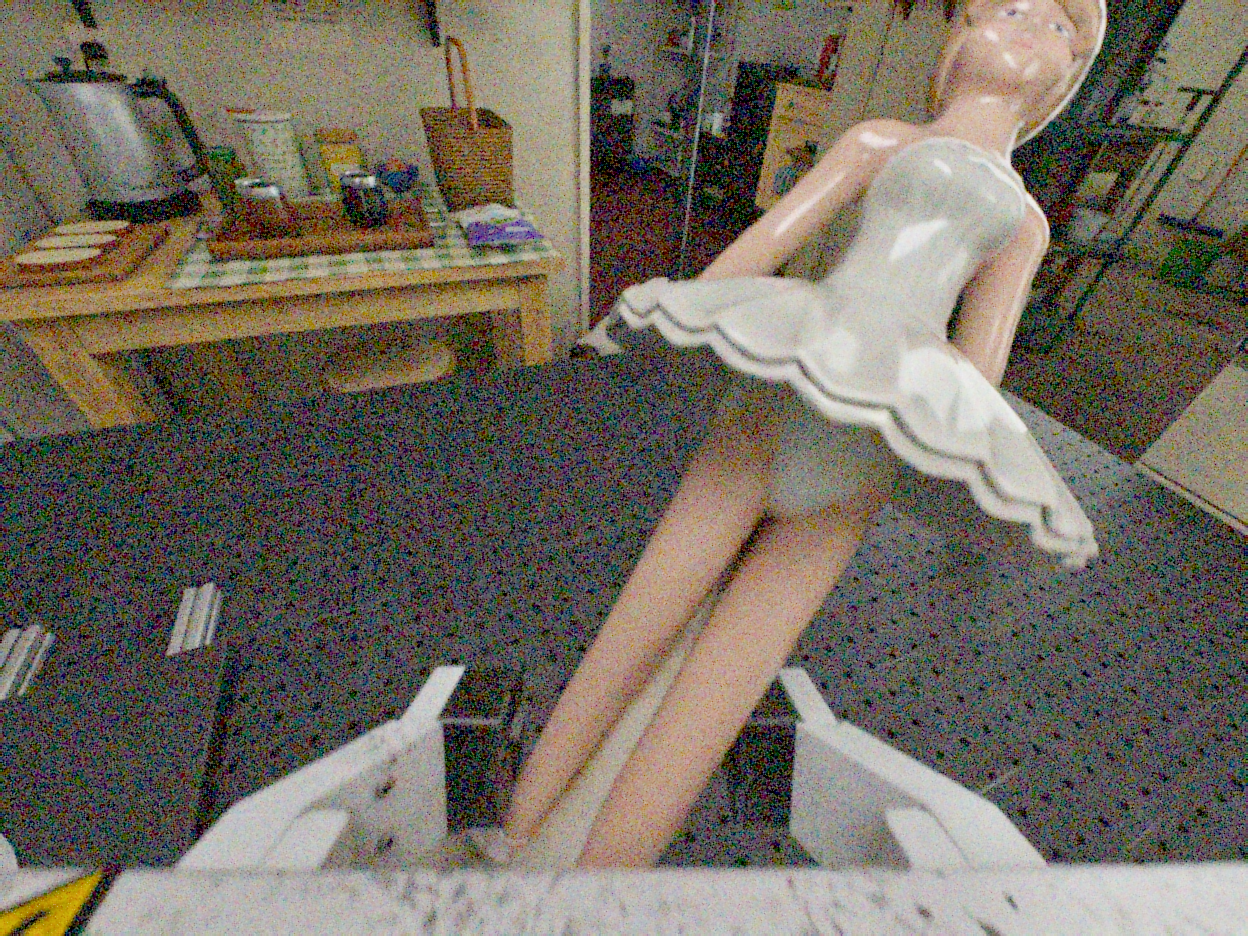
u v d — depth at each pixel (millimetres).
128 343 816
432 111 1198
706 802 343
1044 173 1712
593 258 3128
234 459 568
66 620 412
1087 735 393
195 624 395
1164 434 707
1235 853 339
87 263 762
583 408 686
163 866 280
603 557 496
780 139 3303
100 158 906
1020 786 363
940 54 84
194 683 355
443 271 897
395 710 375
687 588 70
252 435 601
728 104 4333
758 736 74
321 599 447
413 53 1171
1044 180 1728
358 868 62
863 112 1677
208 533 488
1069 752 383
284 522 504
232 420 620
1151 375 2407
